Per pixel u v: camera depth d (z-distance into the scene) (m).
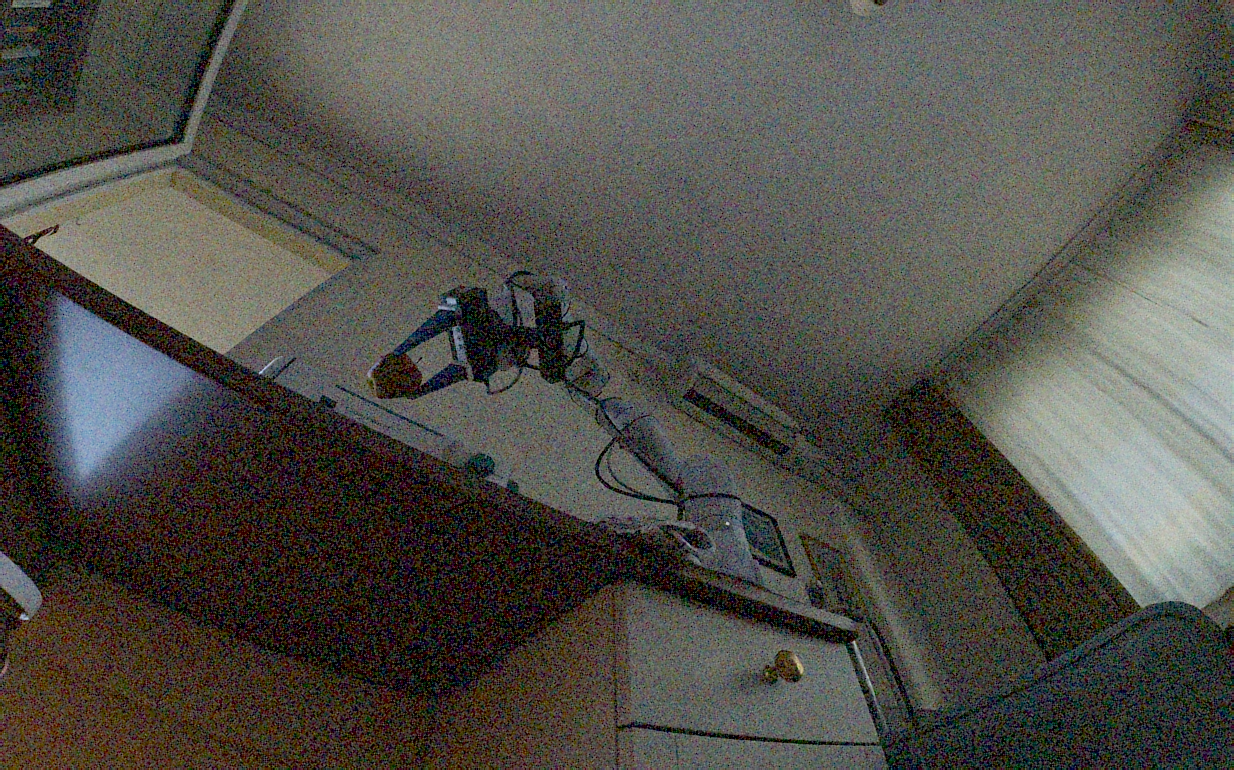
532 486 1.191
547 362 0.630
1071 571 1.398
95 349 0.245
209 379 0.266
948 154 1.784
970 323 2.320
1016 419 2.061
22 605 0.090
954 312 2.278
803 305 2.246
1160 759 0.214
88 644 0.368
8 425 0.277
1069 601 1.349
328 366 1.048
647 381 2.152
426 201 1.883
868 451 2.851
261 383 0.287
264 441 0.299
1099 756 0.258
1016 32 1.422
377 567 0.394
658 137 1.768
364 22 1.422
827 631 0.502
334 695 0.533
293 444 0.302
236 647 0.496
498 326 0.651
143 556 0.399
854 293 2.209
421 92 1.612
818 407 2.645
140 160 1.036
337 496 0.335
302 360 1.008
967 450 2.046
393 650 0.505
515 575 0.402
